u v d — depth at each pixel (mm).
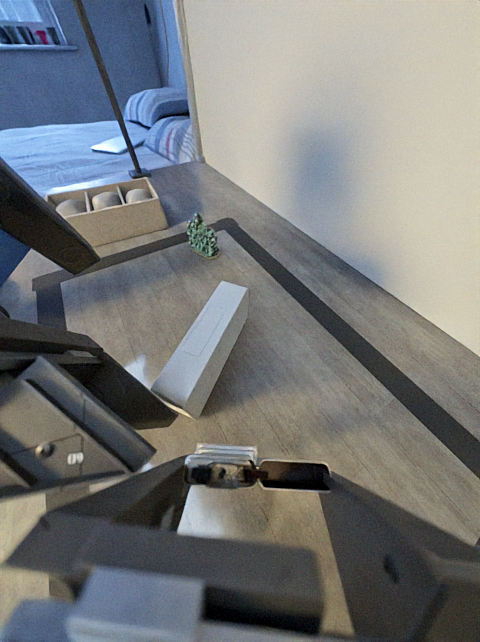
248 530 192
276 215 531
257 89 423
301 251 443
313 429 242
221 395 264
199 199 579
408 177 279
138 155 1200
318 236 454
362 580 76
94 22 2028
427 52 221
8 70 1995
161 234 476
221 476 96
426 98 236
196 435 238
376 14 240
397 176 289
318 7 283
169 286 378
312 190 416
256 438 236
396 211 308
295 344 309
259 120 454
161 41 2086
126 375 160
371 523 73
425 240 293
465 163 232
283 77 366
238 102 483
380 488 211
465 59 204
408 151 268
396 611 59
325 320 335
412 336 319
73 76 2189
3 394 91
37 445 89
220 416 250
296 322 333
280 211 523
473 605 169
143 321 331
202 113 629
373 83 268
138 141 1344
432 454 229
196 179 659
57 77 2148
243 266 412
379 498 85
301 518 198
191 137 947
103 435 94
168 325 327
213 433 239
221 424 244
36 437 90
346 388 271
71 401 95
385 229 332
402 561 58
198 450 156
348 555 87
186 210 542
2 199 116
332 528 104
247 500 205
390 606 62
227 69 468
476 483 214
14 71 2013
